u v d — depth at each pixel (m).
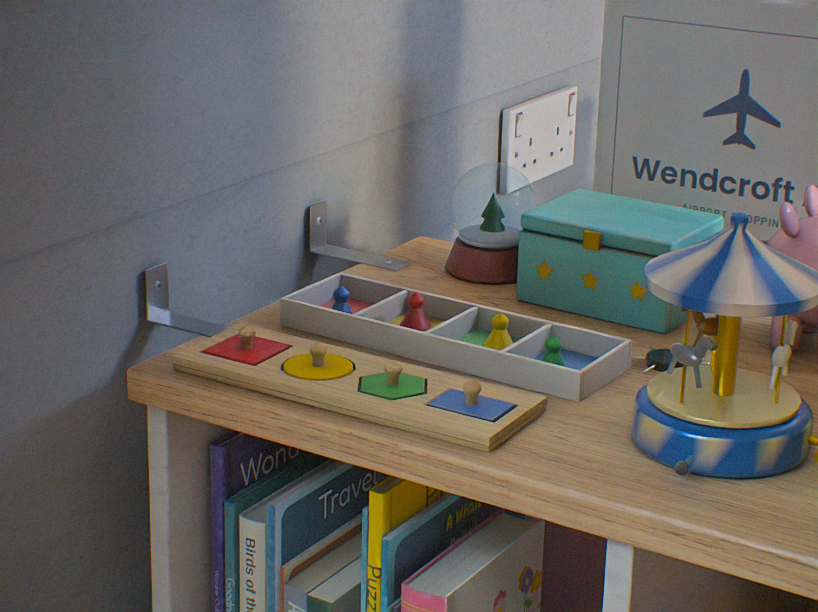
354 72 1.450
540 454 1.064
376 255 1.434
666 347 1.249
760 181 1.374
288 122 1.381
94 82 1.175
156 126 1.241
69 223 1.181
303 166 1.419
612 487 1.022
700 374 1.105
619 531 1.004
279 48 1.351
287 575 1.235
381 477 1.334
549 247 1.307
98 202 1.203
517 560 1.247
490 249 1.377
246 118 1.332
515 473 1.037
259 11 1.319
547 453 1.066
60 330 1.201
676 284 1.022
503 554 1.224
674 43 1.379
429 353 1.202
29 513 1.212
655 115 1.406
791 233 1.216
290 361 1.170
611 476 1.037
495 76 1.665
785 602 1.319
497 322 1.213
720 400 1.064
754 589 1.243
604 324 1.292
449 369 1.196
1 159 1.114
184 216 1.296
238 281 1.372
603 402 1.147
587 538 1.477
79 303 1.213
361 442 1.090
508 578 1.239
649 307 1.273
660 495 1.014
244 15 1.304
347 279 1.319
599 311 1.298
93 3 1.159
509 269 1.374
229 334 1.219
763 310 1.001
